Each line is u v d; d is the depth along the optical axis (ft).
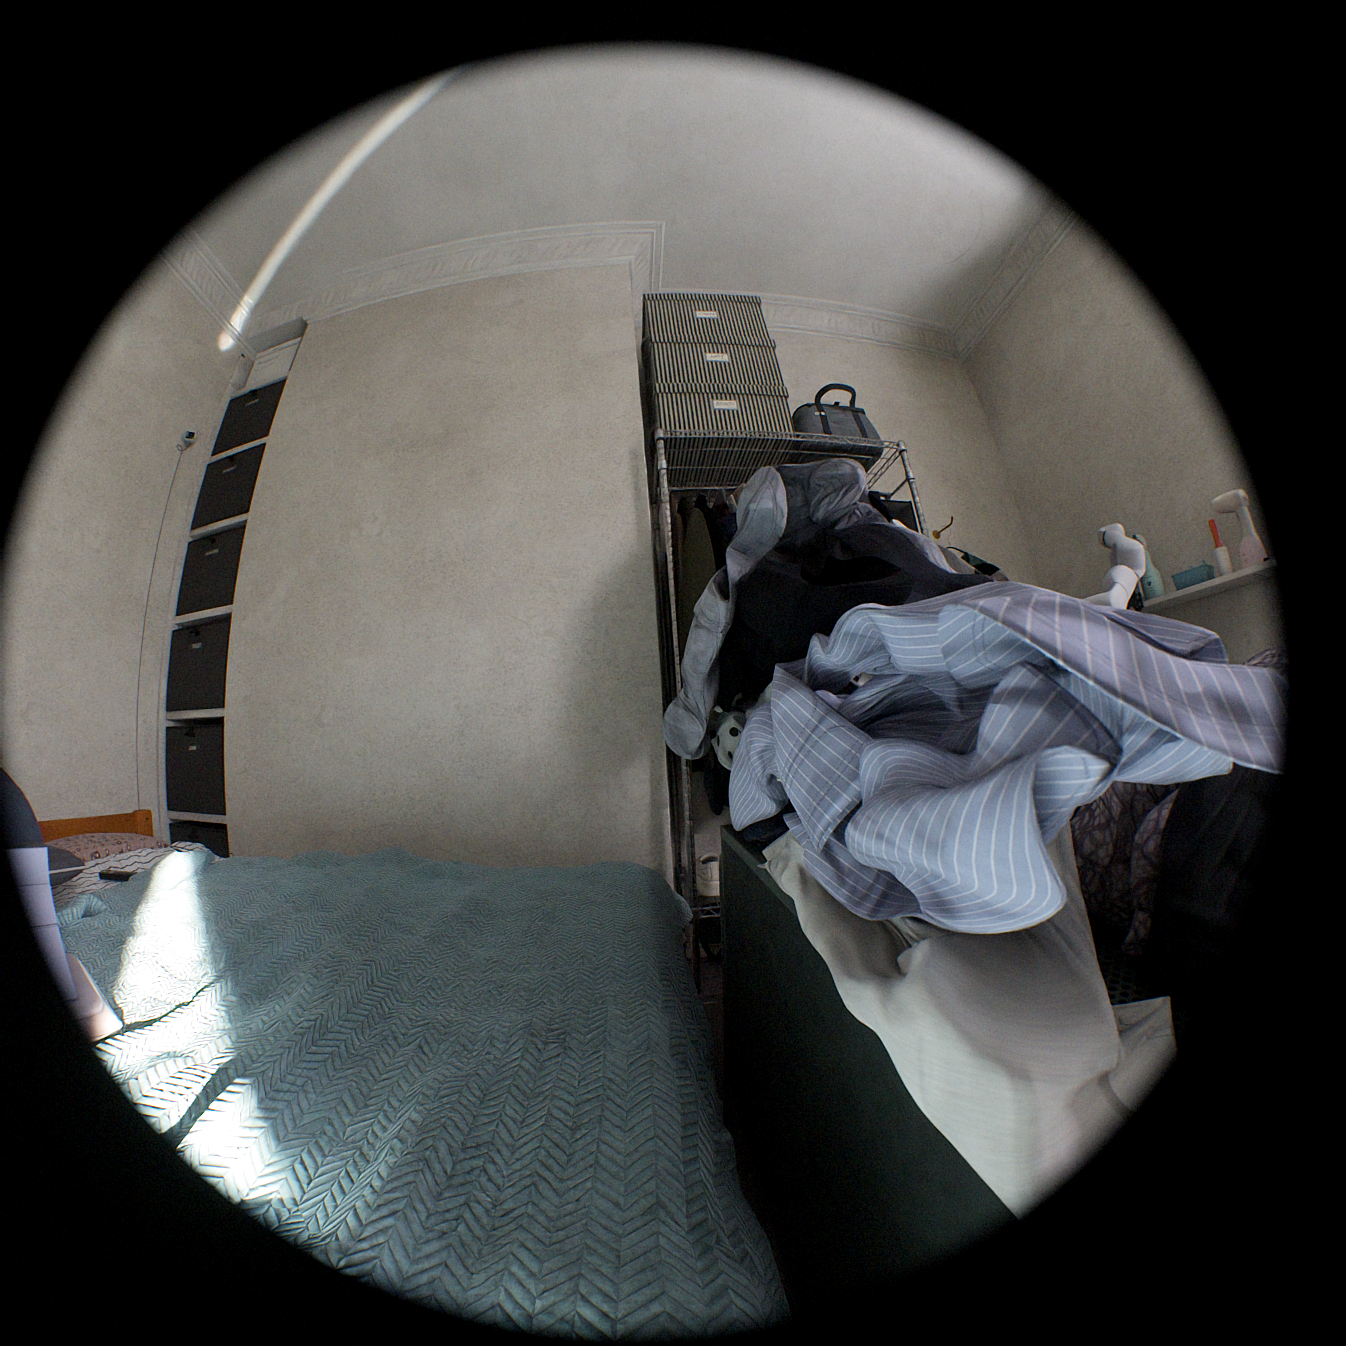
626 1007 1.490
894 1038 0.476
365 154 2.747
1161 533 3.384
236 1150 0.520
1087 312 3.368
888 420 6.054
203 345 4.014
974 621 0.455
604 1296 0.385
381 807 4.085
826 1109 0.912
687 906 3.636
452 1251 0.458
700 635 1.494
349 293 4.740
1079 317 3.537
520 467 4.517
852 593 0.955
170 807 4.071
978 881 0.408
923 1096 0.390
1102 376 3.582
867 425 4.585
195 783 4.119
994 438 6.090
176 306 3.252
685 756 1.850
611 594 4.354
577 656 4.279
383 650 4.270
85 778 2.951
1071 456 4.575
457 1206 0.572
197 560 4.471
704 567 3.479
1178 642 0.334
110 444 2.974
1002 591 0.581
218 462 4.636
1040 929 0.449
